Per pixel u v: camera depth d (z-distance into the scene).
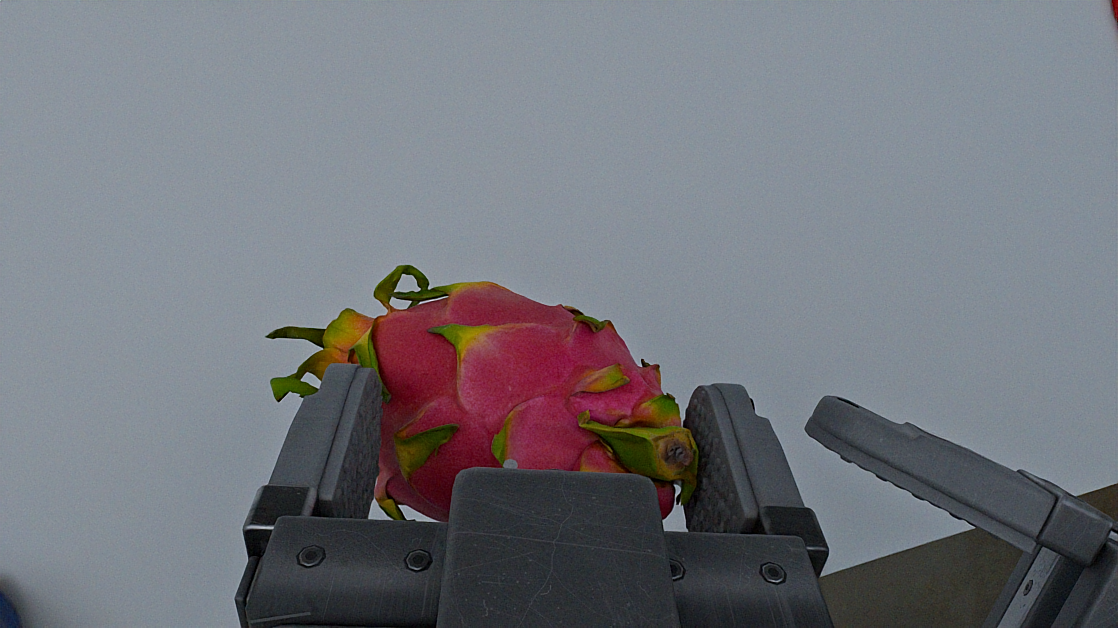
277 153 0.373
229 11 0.363
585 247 0.400
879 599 1.327
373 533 0.134
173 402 0.379
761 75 0.403
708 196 0.406
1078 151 0.433
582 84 0.390
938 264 0.429
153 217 0.368
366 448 0.180
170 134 0.366
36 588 0.379
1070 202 0.436
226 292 0.377
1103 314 0.447
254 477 0.388
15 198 0.359
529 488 0.116
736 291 0.414
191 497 0.385
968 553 1.342
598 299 0.404
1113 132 0.435
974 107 0.422
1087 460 0.456
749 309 0.416
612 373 0.193
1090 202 0.438
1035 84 0.425
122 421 0.377
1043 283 0.439
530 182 0.392
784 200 0.412
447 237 0.389
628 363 0.207
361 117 0.377
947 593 1.344
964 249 0.430
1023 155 0.429
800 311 0.420
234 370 0.381
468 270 0.392
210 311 0.377
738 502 0.158
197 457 0.383
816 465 0.431
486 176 0.389
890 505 0.441
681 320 0.411
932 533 0.447
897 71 0.413
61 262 0.365
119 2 0.356
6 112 0.355
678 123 0.400
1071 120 0.431
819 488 0.433
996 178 0.428
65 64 0.356
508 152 0.389
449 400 0.198
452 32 0.379
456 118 0.383
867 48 0.410
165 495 0.383
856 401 0.431
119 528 0.382
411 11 0.375
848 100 0.411
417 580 0.127
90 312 0.369
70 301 0.367
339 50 0.372
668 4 0.392
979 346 0.438
